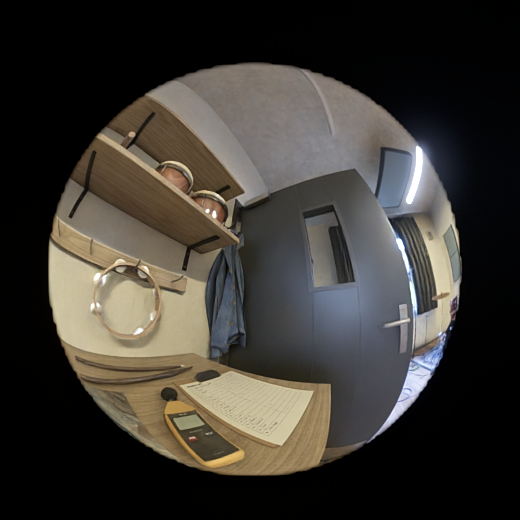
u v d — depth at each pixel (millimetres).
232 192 709
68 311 112
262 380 337
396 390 189
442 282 910
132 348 315
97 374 94
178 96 357
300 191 828
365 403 262
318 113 796
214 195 504
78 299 167
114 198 264
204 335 649
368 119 526
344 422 259
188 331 567
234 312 652
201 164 517
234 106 828
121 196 268
